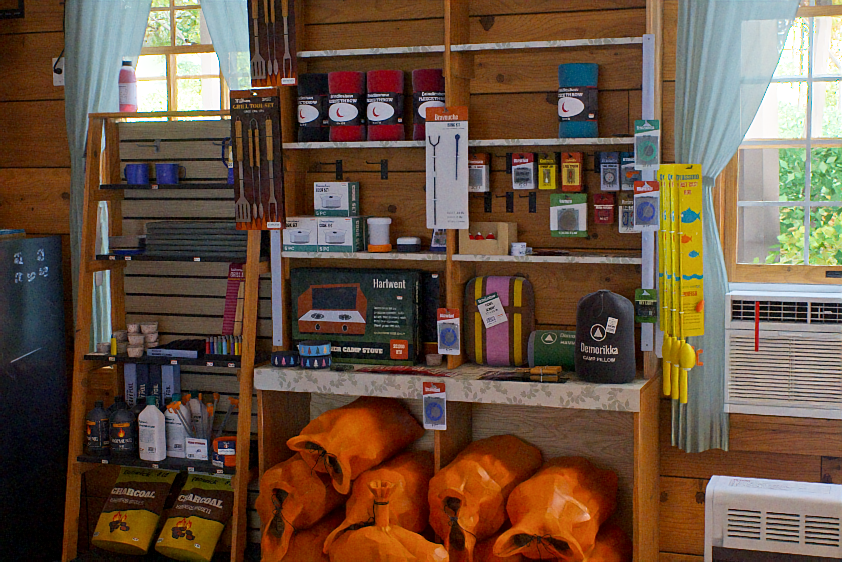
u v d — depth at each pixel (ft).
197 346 15.402
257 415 16.108
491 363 14.917
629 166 14.078
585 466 14.490
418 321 15.059
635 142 13.655
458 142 14.365
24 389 16.261
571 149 14.707
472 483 13.811
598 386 13.516
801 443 14.122
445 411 14.082
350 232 15.018
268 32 15.015
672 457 14.697
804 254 14.074
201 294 16.167
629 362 13.611
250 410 15.006
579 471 14.116
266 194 14.720
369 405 14.766
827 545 12.194
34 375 16.446
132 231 16.430
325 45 15.646
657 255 14.034
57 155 17.214
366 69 15.490
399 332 14.930
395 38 15.321
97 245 16.091
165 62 16.603
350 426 14.116
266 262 15.438
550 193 14.844
